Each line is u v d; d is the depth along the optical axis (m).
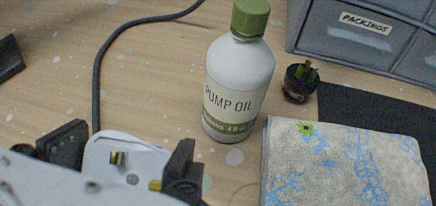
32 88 0.258
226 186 0.220
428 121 0.285
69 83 0.267
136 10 0.354
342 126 0.245
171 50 0.311
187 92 0.276
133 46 0.310
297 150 0.228
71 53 0.294
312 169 0.218
